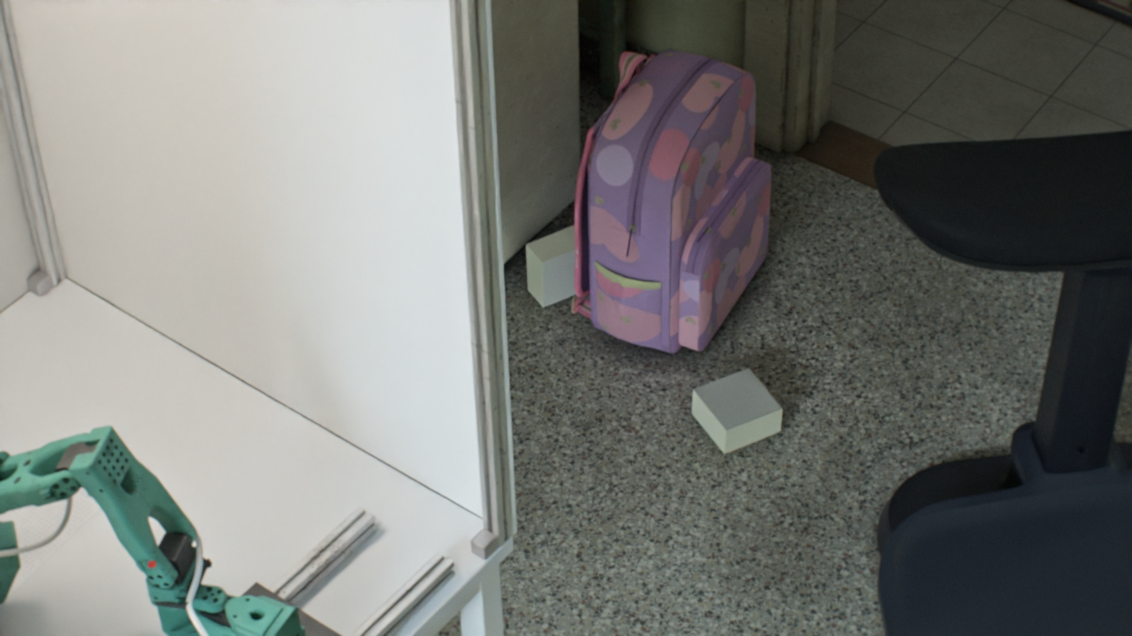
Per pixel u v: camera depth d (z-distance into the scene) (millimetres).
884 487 3360
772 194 3864
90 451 1823
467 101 1727
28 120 2213
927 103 4044
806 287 3689
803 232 3790
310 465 2159
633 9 3971
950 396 3497
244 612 1899
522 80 3436
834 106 4041
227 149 2020
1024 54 4151
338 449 2174
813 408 3485
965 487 3309
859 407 3485
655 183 3334
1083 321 2945
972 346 3578
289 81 1897
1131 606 3026
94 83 2103
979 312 3636
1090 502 3133
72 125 2175
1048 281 3688
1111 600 3033
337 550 2054
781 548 3277
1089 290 2907
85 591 2046
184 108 2026
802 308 3652
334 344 2094
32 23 2114
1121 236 2843
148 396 2232
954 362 3552
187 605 1880
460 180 1790
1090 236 2840
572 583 3238
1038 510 3127
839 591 3213
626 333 3520
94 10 2030
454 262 1896
